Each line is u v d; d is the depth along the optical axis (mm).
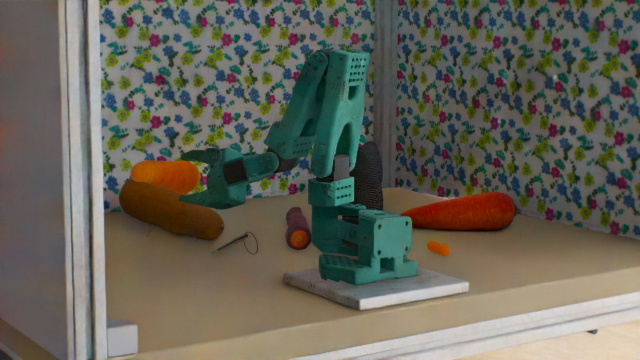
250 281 1266
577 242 1497
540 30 1642
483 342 1239
